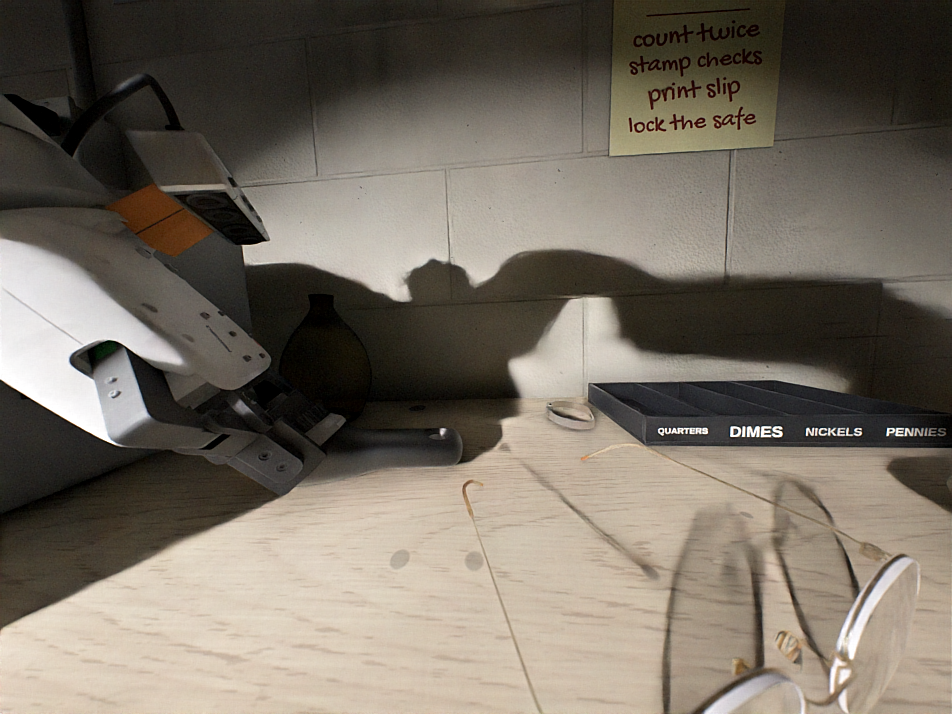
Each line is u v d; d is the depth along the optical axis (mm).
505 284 346
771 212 317
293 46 336
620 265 334
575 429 242
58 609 98
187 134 104
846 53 297
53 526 143
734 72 304
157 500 162
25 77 364
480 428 254
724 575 100
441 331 358
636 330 340
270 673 77
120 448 193
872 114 301
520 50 319
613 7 307
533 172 331
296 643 84
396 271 354
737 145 311
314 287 364
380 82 333
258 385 197
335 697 71
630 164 322
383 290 358
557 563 108
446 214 343
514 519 134
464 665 77
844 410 200
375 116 337
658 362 342
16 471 150
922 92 295
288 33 335
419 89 331
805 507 133
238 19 338
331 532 130
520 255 341
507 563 109
